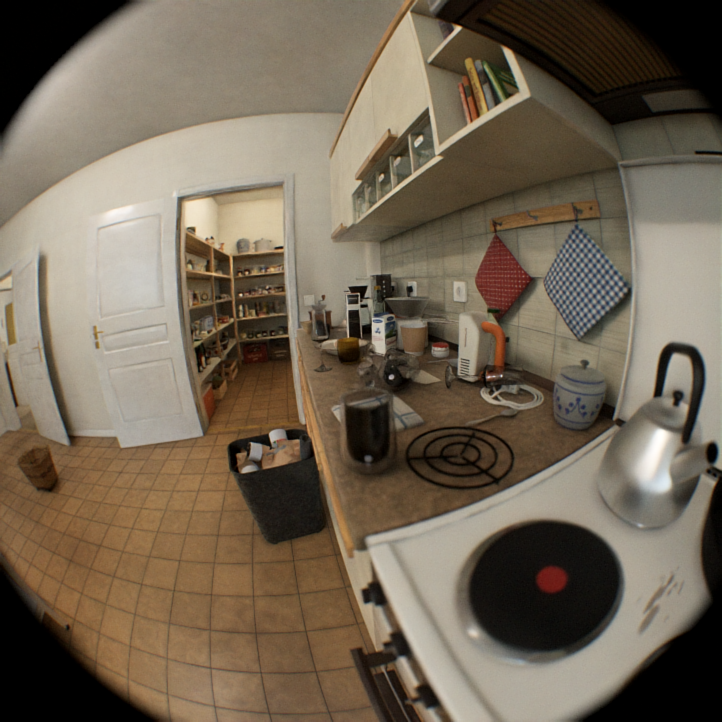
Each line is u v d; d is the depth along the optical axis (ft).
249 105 4.820
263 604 2.435
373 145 2.748
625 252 1.252
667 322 0.946
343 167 4.291
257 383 11.384
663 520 0.469
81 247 4.656
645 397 1.135
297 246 6.792
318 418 1.983
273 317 15.404
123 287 5.124
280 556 3.379
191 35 1.508
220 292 14.213
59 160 2.509
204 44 1.945
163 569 2.519
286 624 2.166
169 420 6.336
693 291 0.712
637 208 0.975
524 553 0.693
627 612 0.255
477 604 0.540
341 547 2.933
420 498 1.136
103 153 3.840
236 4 1.137
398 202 2.946
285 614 2.328
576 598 0.421
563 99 0.757
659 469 0.556
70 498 2.979
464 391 2.324
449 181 2.163
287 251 6.705
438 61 1.283
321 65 3.687
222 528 3.786
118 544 2.581
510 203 2.297
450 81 1.429
